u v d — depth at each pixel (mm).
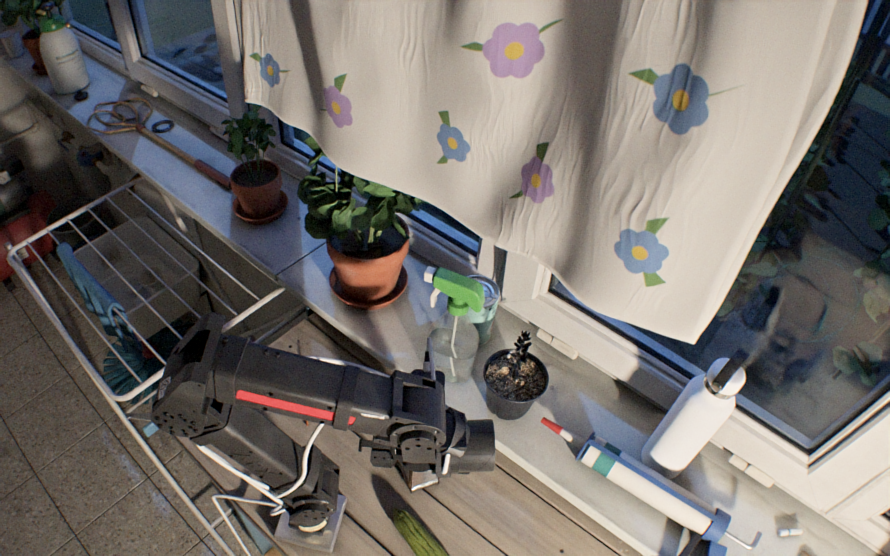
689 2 243
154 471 1775
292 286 1101
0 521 1596
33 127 2174
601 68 297
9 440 1793
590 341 944
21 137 2151
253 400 556
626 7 263
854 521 779
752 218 298
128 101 1581
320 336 1104
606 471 836
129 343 2113
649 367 888
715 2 231
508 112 374
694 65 255
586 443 849
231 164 1367
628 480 819
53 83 1584
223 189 1298
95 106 1535
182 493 1495
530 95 360
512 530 865
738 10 225
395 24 378
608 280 373
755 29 227
